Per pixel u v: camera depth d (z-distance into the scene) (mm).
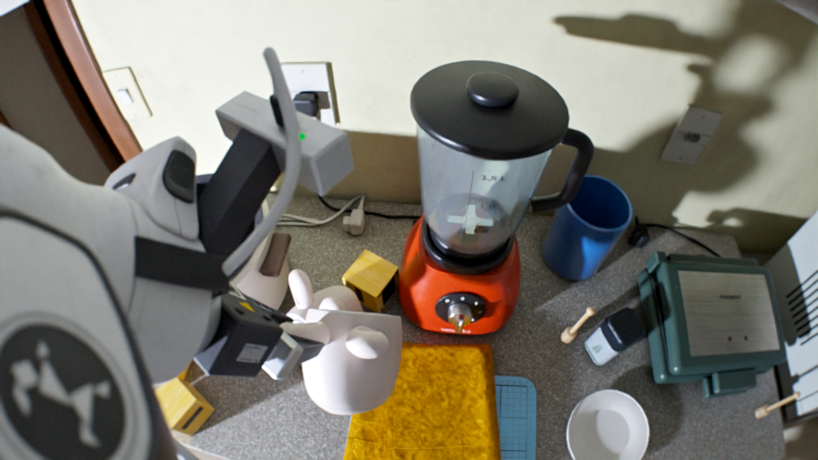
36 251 67
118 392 68
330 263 690
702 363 471
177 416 454
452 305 533
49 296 64
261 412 526
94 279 83
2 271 53
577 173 415
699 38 425
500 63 404
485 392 528
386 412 521
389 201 793
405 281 564
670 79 490
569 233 591
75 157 1401
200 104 629
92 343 69
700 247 705
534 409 530
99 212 121
